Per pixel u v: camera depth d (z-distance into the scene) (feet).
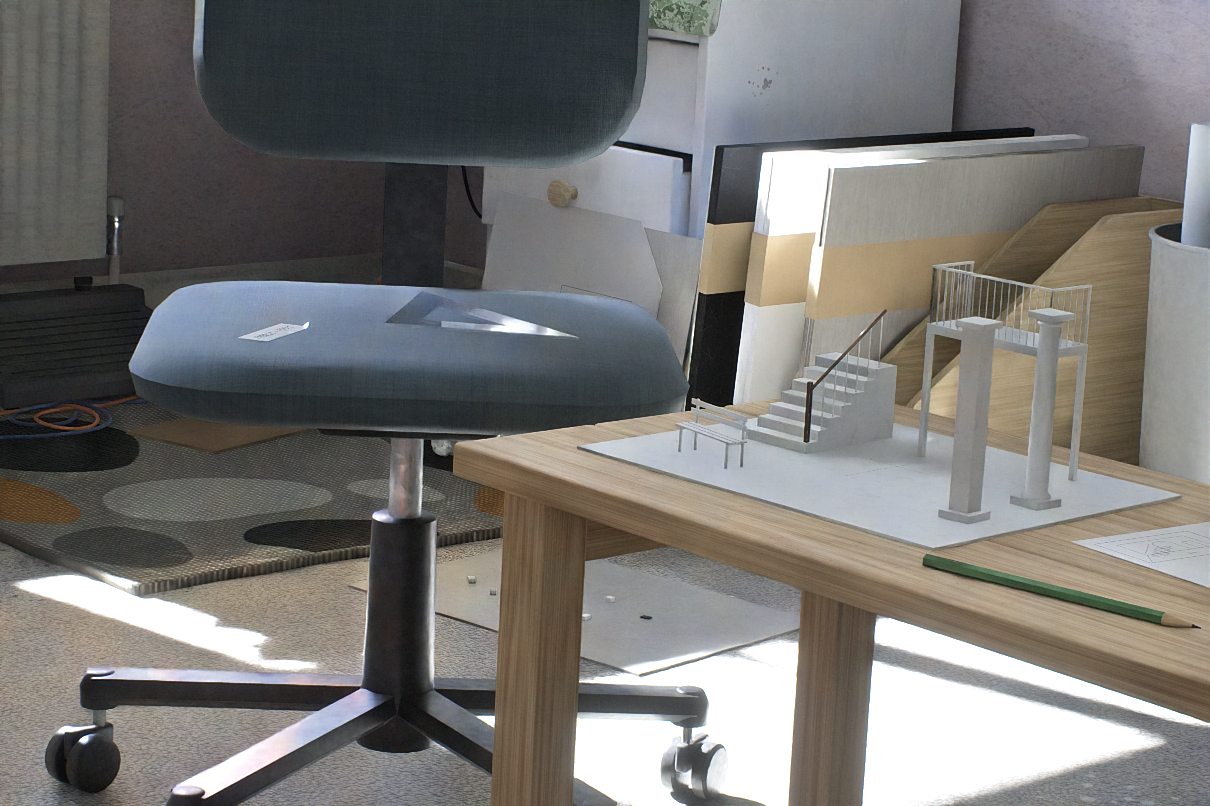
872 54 12.712
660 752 9.173
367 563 11.139
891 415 6.592
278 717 9.313
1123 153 12.212
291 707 8.397
